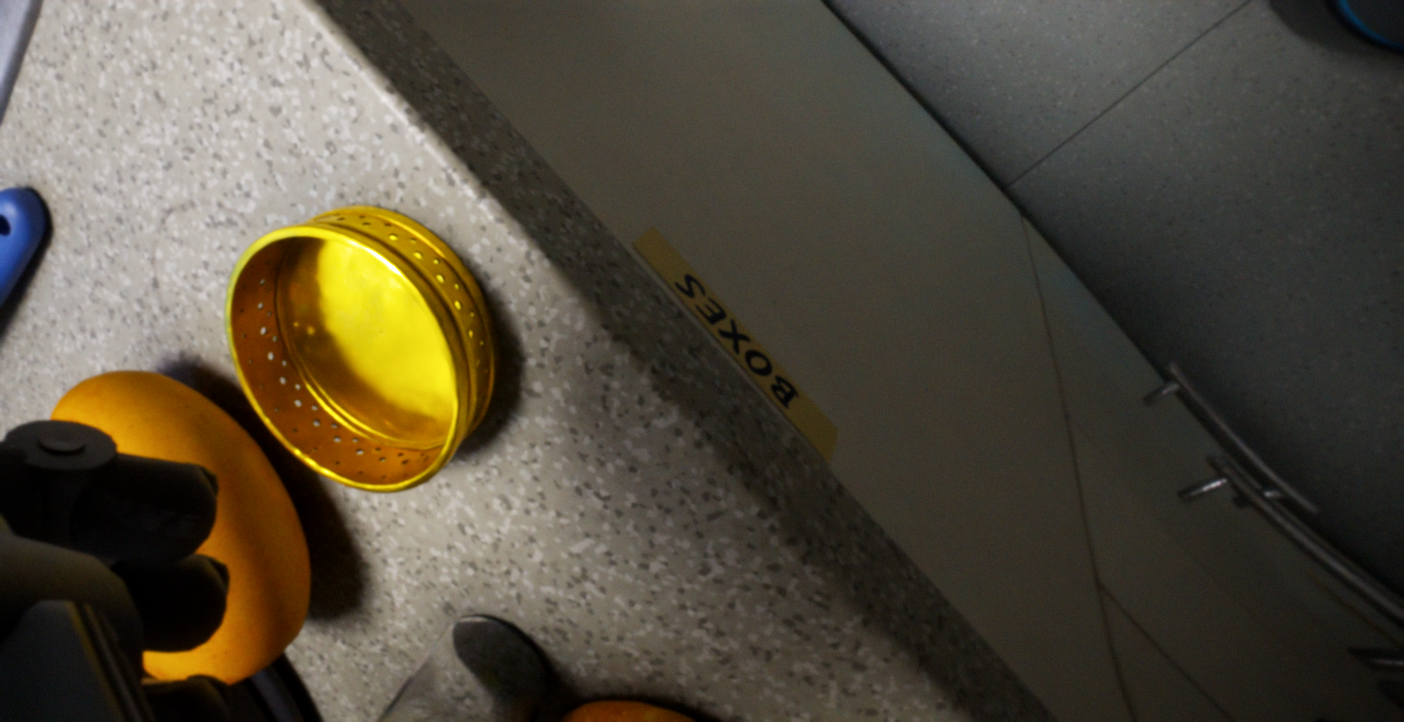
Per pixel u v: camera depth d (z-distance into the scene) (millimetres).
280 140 223
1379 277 848
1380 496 916
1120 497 469
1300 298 877
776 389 278
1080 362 614
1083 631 318
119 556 108
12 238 274
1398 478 905
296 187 226
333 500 262
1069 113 925
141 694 59
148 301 270
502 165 215
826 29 791
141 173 252
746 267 326
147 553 108
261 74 218
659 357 206
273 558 236
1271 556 636
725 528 202
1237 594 501
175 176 245
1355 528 934
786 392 281
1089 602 340
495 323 212
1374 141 814
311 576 281
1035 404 466
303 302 237
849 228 443
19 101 269
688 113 396
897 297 422
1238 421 941
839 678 202
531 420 217
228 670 227
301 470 264
